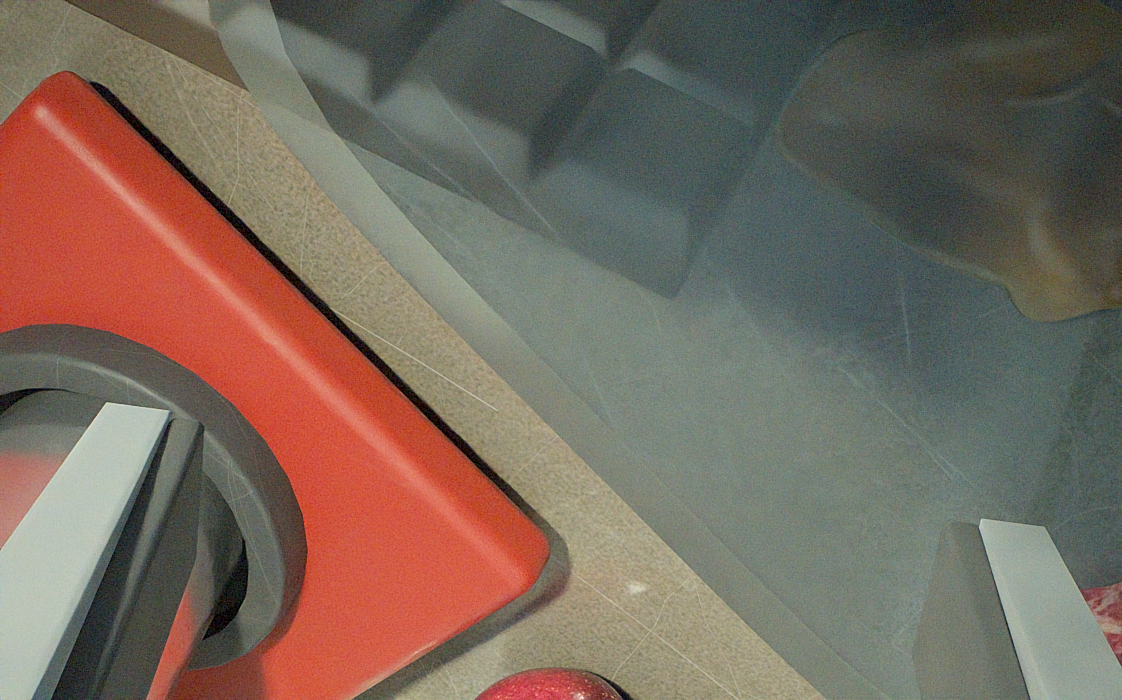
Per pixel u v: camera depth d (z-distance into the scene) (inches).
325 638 22.75
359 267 20.94
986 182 17.82
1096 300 18.08
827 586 21.43
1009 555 4.87
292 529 21.56
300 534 21.74
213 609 21.67
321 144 20.17
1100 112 17.00
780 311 19.54
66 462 4.69
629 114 11.44
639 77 11.66
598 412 21.04
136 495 4.68
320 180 20.44
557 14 11.88
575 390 20.97
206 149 20.68
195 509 5.05
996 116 17.20
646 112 11.49
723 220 19.14
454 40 11.42
